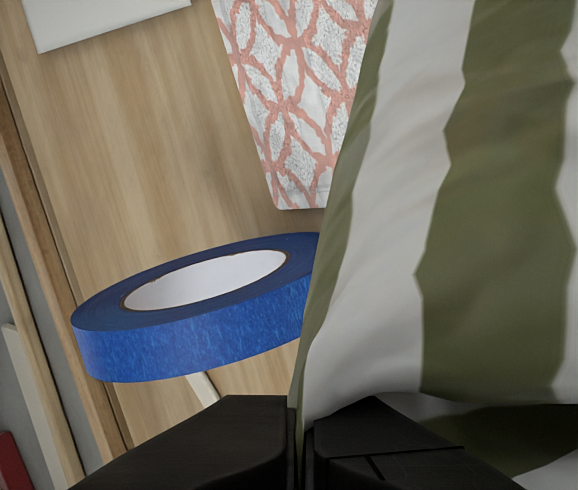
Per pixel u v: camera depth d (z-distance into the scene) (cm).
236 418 19.5
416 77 23.7
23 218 101.9
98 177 91.6
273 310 63.9
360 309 19.6
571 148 20.5
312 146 69.4
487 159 20.8
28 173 101.0
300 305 64.7
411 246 20.1
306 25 66.4
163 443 18.6
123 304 68.6
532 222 19.8
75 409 109.7
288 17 67.3
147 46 80.4
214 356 63.4
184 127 80.1
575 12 23.1
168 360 63.5
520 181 20.2
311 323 21.4
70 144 93.5
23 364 113.0
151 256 89.2
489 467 18.0
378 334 19.4
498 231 19.8
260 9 69.0
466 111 22.0
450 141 21.6
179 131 80.7
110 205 91.6
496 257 19.7
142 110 83.5
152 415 97.8
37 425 115.6
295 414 20.4
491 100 21.9
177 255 86.2
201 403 90.7
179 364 63.5
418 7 25.5
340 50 64.9
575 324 19.6
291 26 67.4
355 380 19.6
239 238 79.3
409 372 19.6
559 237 19.7
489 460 22.3
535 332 19.6
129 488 17.2
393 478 17.7
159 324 63.2
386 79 24.3
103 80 86.4
